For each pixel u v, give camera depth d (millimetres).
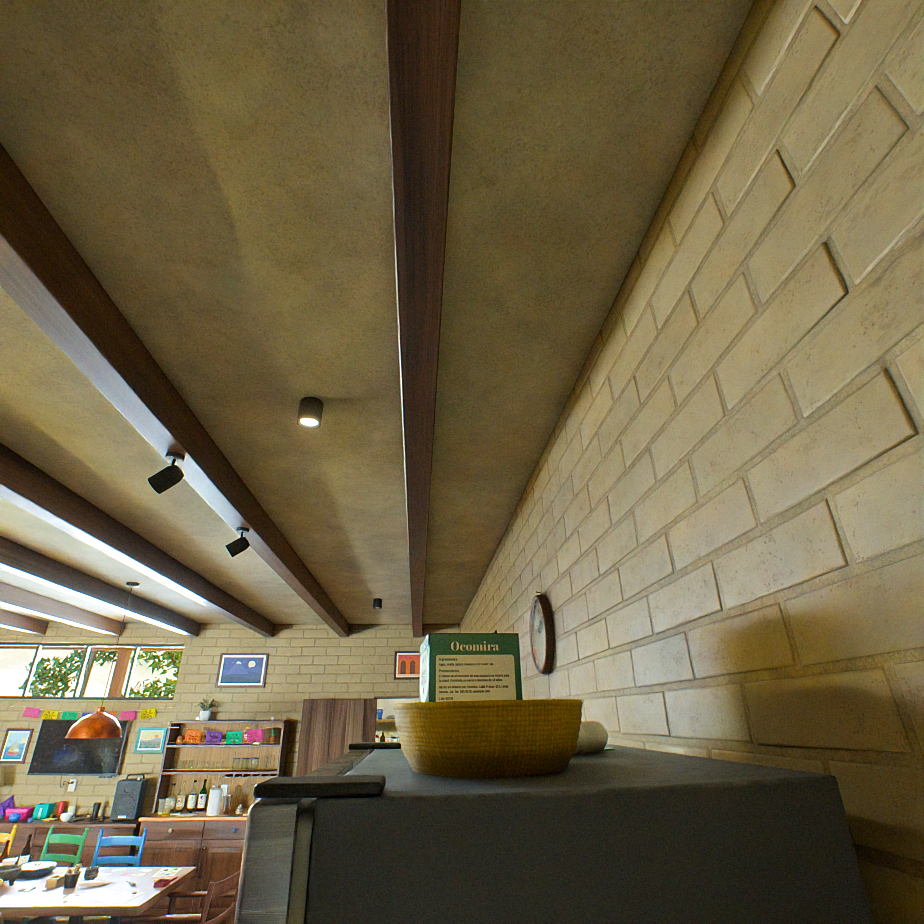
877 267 594
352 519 3022
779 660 744
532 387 1834
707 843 538
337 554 3667
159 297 1402
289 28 850
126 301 1411
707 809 552
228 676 6020
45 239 1136
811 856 539
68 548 3454
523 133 1023
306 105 964
